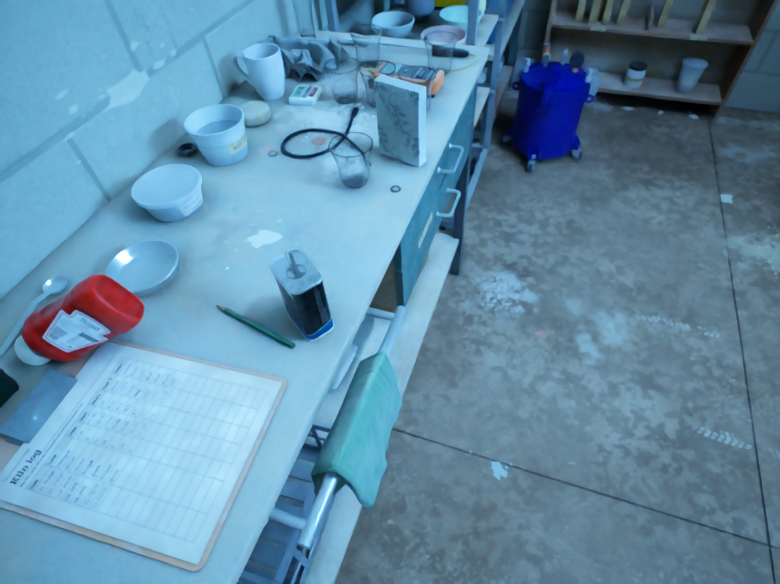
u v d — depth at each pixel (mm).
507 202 2139
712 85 2503
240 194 874
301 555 972
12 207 722
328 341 654
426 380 1571
